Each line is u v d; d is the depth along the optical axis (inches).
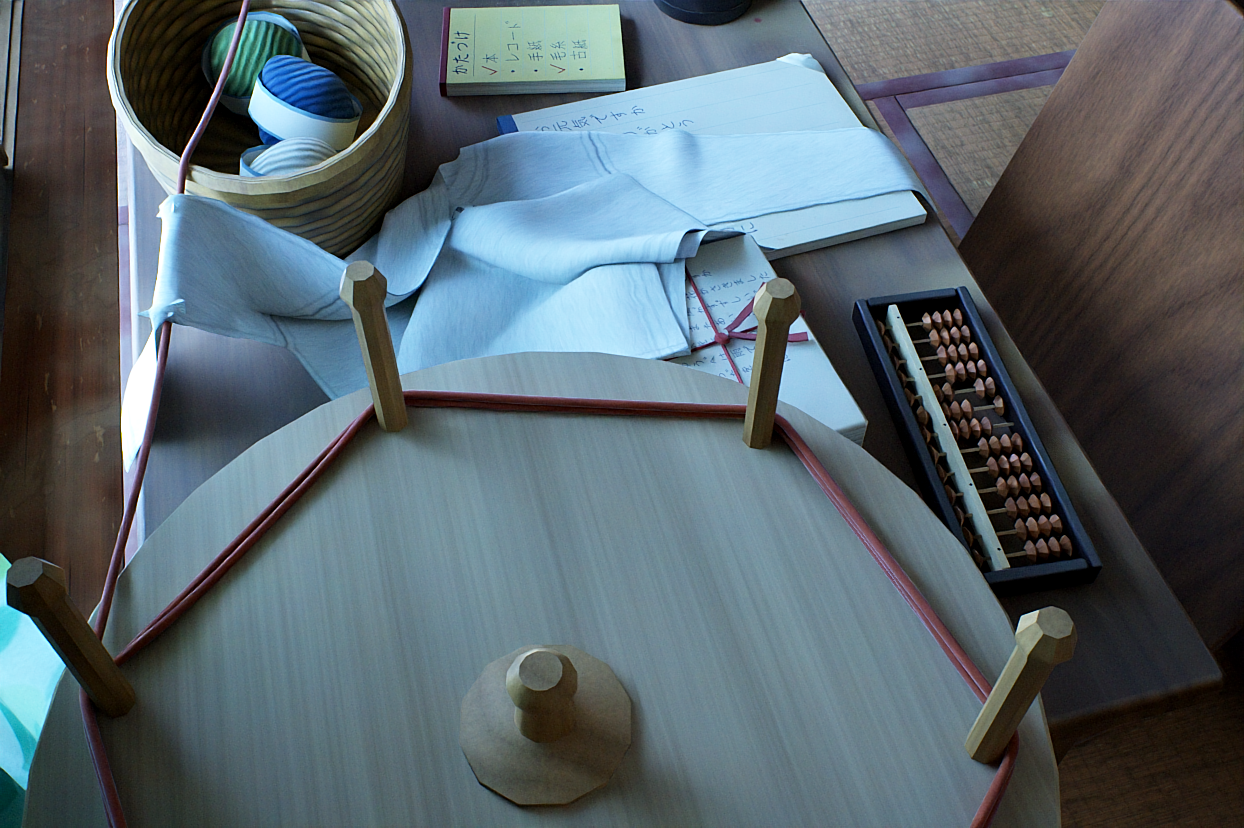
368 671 19.14
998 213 39.91
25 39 58.15
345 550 20.53
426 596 19.99
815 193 30.31
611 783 18.04
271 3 32.76
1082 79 36.27
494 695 18.64
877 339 26.97
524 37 34.33
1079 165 36.55
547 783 17.83
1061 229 37.35
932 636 19.58
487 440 21.99
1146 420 34.68
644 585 20.14
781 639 19.53
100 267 48.65
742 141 31.53
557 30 34.55
